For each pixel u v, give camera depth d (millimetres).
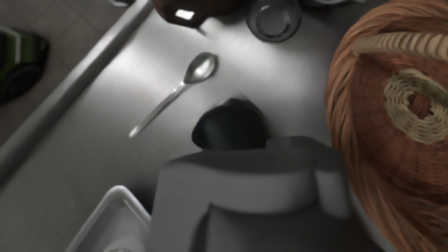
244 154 93
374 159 217
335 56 201
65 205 239
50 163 257
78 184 247
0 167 243
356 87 247
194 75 284
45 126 267
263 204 63
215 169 76
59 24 1287
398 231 150
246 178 68
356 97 241
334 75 196
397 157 214
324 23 304
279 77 279
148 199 236
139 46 310
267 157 86
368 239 57
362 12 307
